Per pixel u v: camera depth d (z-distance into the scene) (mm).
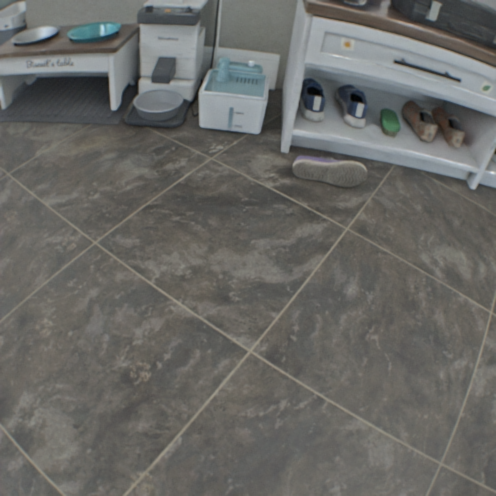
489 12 811
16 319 708
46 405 608
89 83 1363
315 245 938
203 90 1129
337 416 669
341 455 621
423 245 986
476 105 969
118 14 1254
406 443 641
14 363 647
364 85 1416
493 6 985
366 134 1159
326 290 854
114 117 1209
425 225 1040
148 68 1244
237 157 1131
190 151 1127
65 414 605
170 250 877
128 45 1196
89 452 570
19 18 1196
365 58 928
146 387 665
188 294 807
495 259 990
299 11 1094
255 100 1127
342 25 862
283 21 1270
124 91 1330
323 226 983
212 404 661
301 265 892
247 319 785
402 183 1154
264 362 727
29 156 1050
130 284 804
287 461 607
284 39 1322
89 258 834
